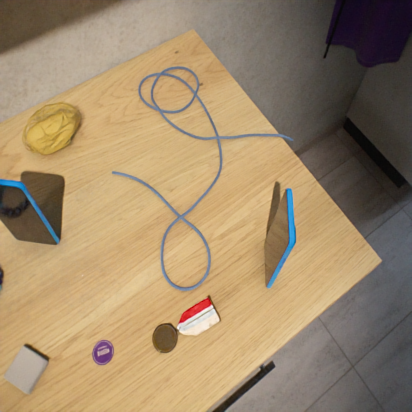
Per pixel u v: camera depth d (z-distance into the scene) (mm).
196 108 763
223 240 641
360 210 1710
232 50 1008
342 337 1467
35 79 722
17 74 693
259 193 683
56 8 653
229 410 1346
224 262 624
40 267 611
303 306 597
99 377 544
